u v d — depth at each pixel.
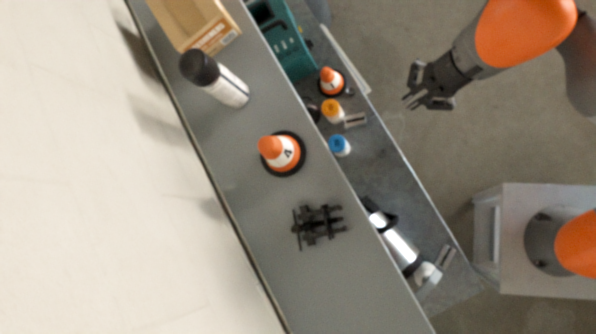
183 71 0.735
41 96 0.540
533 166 2.002
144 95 0.857
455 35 2.179
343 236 0.830
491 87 2.099
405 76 2.228
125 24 0.979
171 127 0.896
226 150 0.922
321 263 0.836
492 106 2.088
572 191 1.301
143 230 0.593
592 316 1.849
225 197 0.910
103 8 0.905
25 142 0.467
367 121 1.348
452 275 1.224
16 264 0.371
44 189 0.457
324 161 0.859
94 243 0.486
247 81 0.928
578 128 1.961
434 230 1.254
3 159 0.423
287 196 0.872
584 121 1.957
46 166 0.480
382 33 2.290
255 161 0.900
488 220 1.897
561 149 1.974
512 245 1.334
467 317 2.006
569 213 1.197
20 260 0.377
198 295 0.630
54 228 0.440
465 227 2.059
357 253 0.819
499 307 1.971
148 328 0.490
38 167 0.466
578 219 0.927
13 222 0.393
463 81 0.739
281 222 0.869
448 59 0.734
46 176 0.471
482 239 1.894
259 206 0.886
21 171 0.438
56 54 0.628
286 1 1.478
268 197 0.883
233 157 0.916
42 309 0.370
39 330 0.355
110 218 0.539
